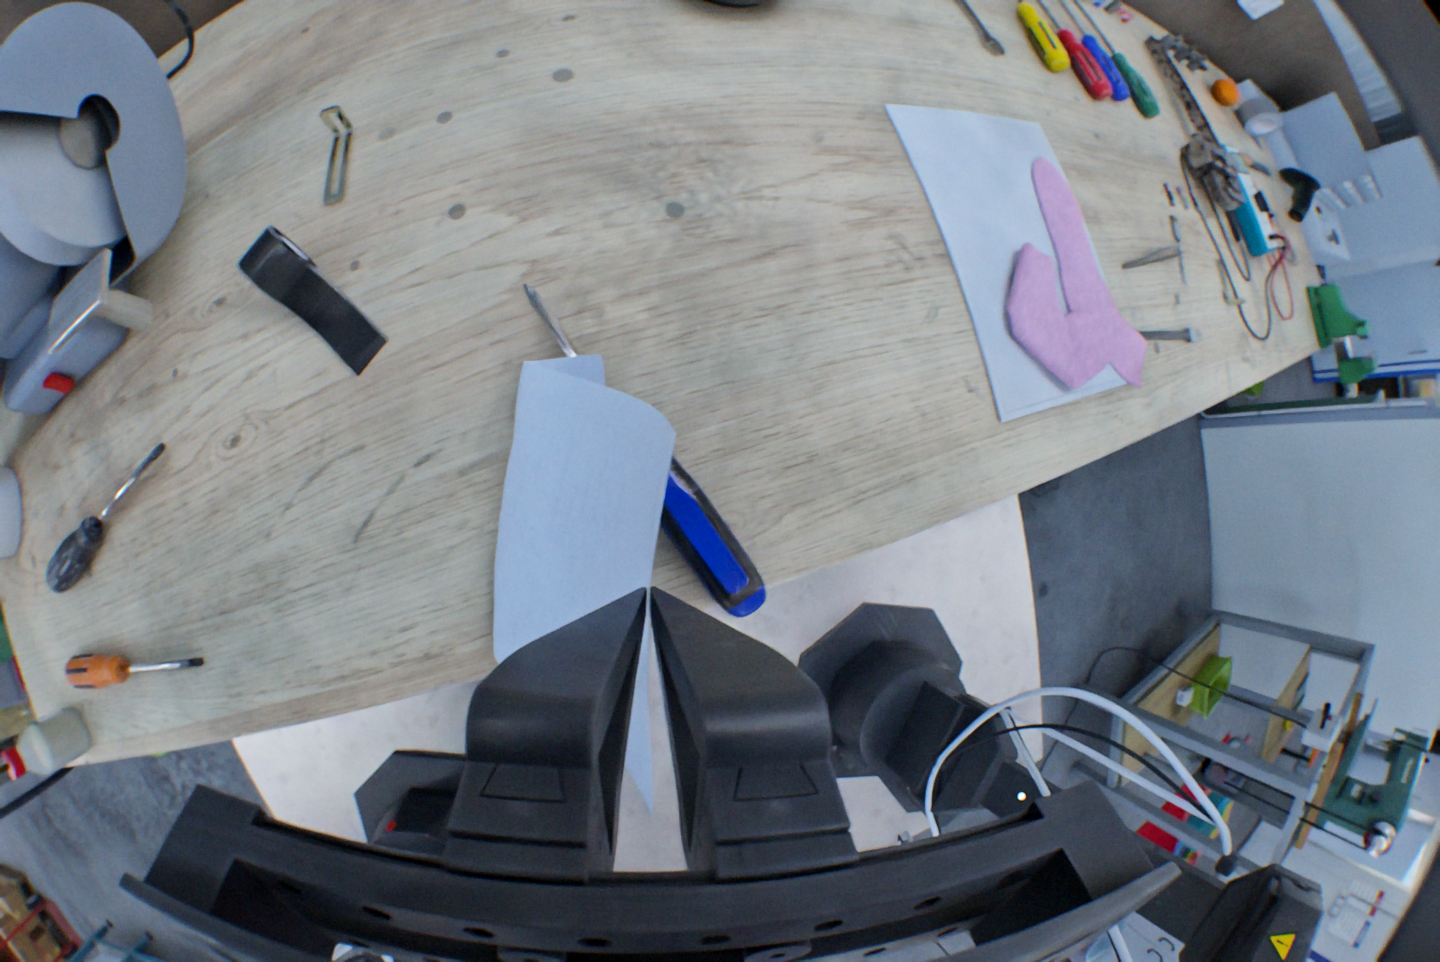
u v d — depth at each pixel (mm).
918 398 284
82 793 734
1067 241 293
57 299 93
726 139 254
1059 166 300
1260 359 386
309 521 225
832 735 483
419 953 51
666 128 247
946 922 62
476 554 244
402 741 413
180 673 206
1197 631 1304
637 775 180
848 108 266
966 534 508
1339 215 661
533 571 216
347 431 227
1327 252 452
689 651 90
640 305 252
